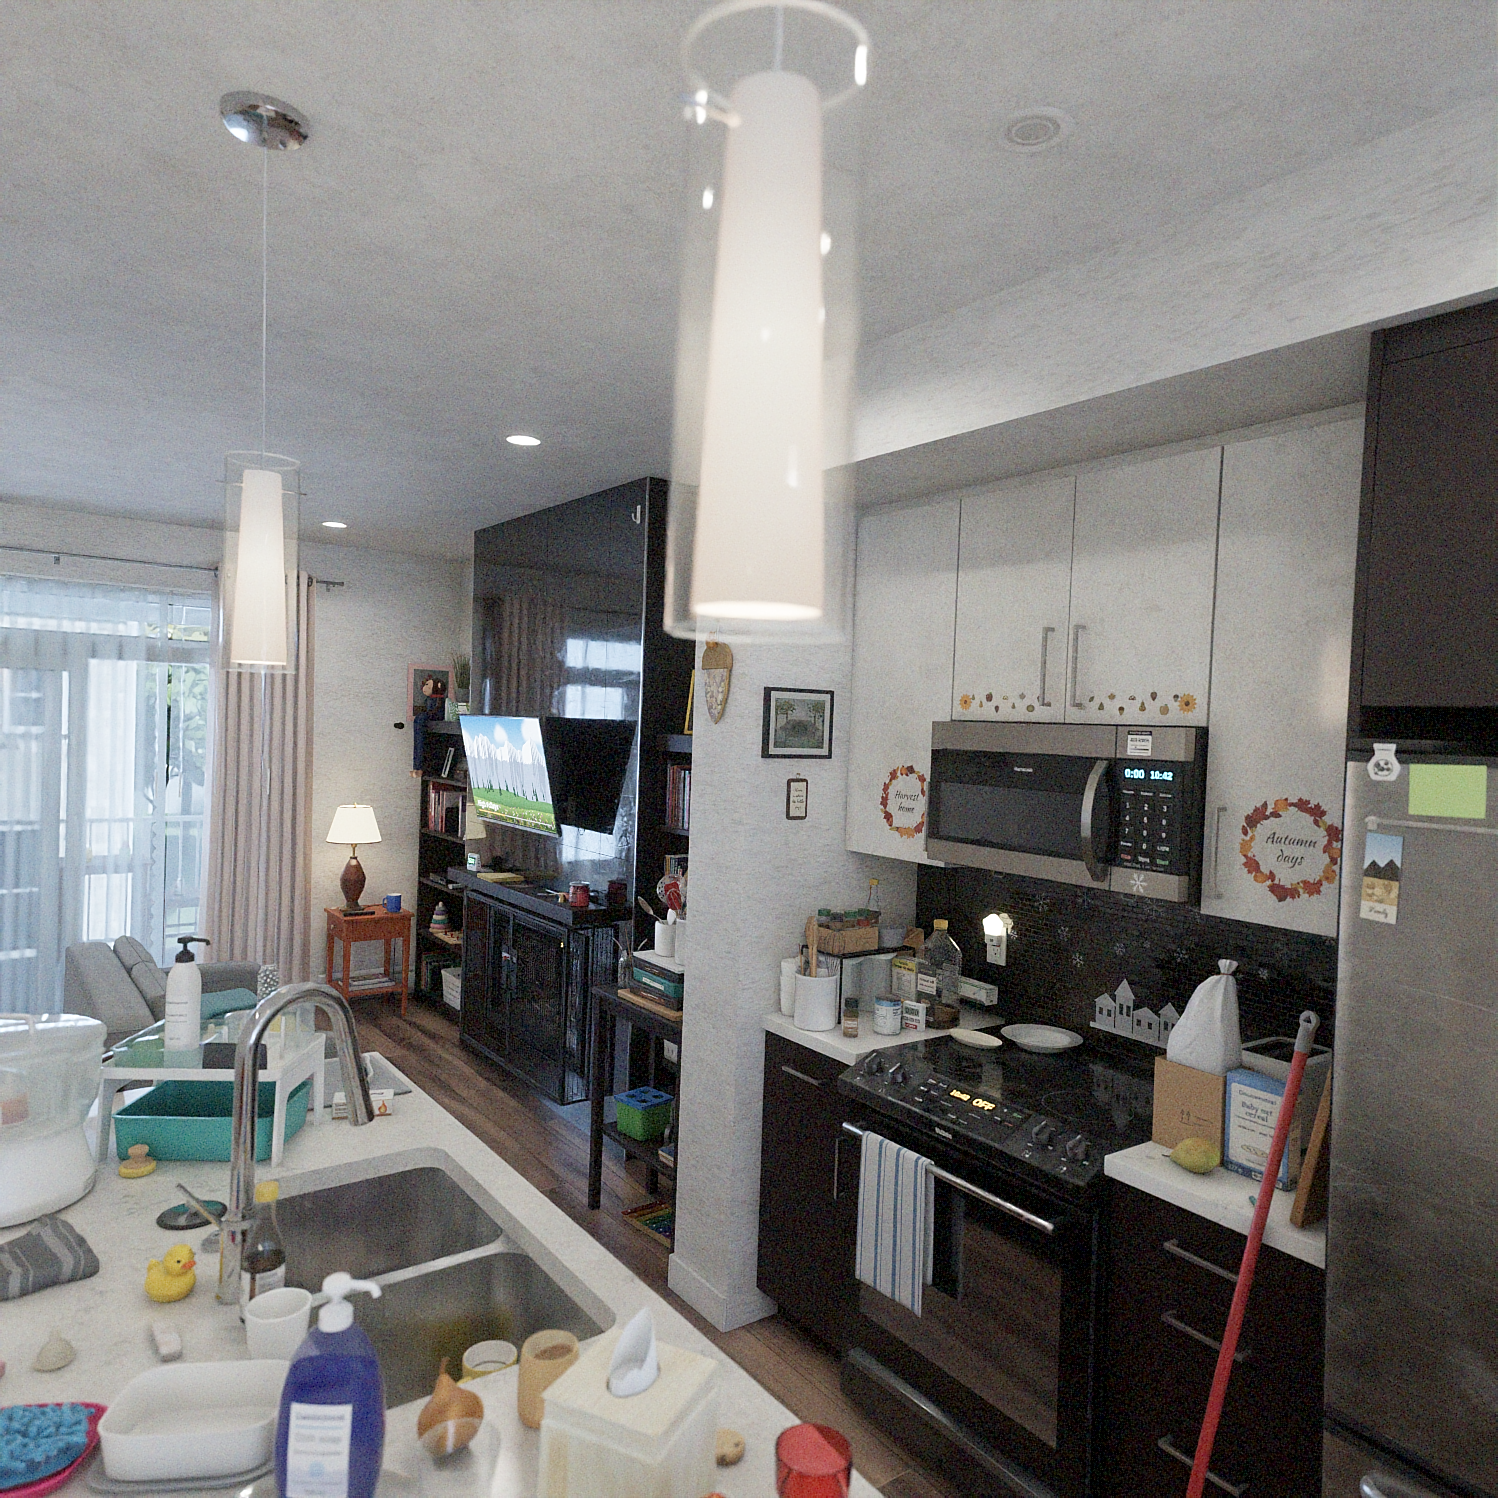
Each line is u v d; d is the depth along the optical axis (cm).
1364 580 179.9
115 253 238.2
